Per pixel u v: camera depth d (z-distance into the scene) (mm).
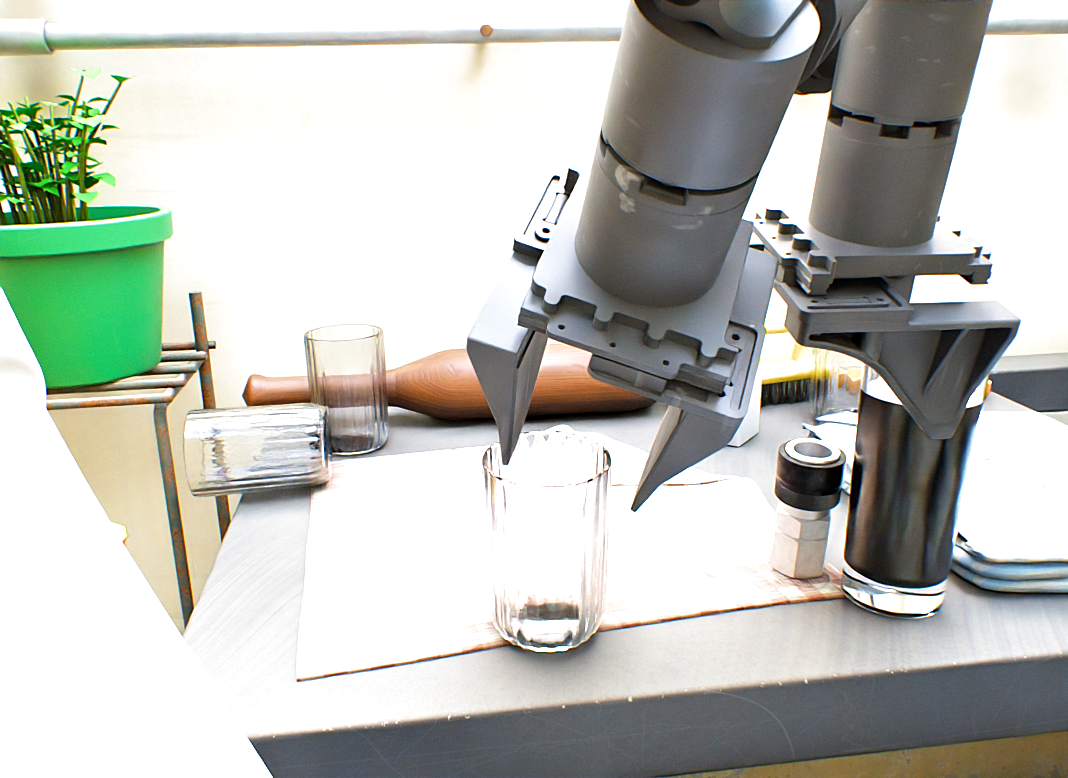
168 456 718
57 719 118
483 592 537
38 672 114
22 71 820
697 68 259
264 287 901
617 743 445
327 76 854
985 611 505
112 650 123
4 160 702
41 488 109
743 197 306
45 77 823
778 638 484
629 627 498
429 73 865
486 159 894
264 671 467
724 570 555
